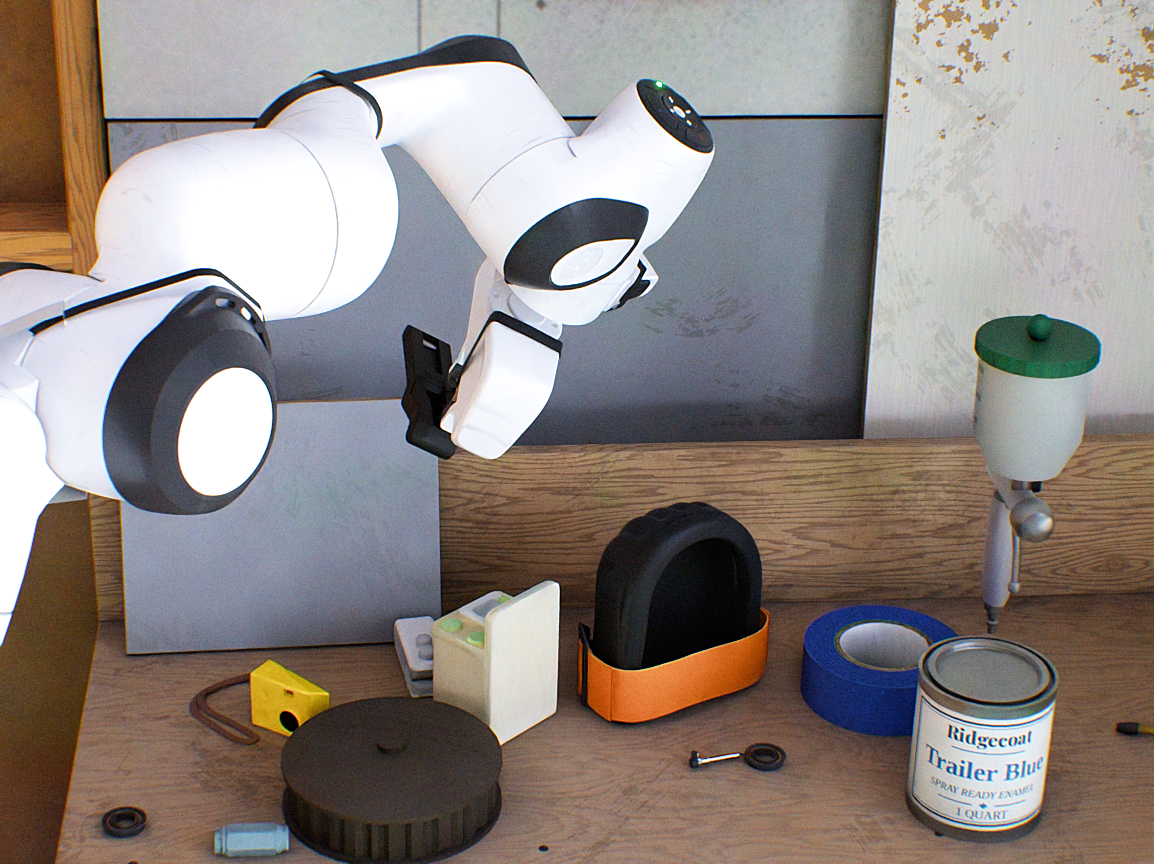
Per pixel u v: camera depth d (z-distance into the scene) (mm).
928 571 2151
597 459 2068
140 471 1170
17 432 1154
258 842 1762
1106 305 2144
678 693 1943
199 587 2029
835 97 2088
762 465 2087
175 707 1961
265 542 2030
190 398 1165
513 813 1832
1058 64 2049
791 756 1916
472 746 1827
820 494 2105
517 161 1495
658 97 1545
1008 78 2049
